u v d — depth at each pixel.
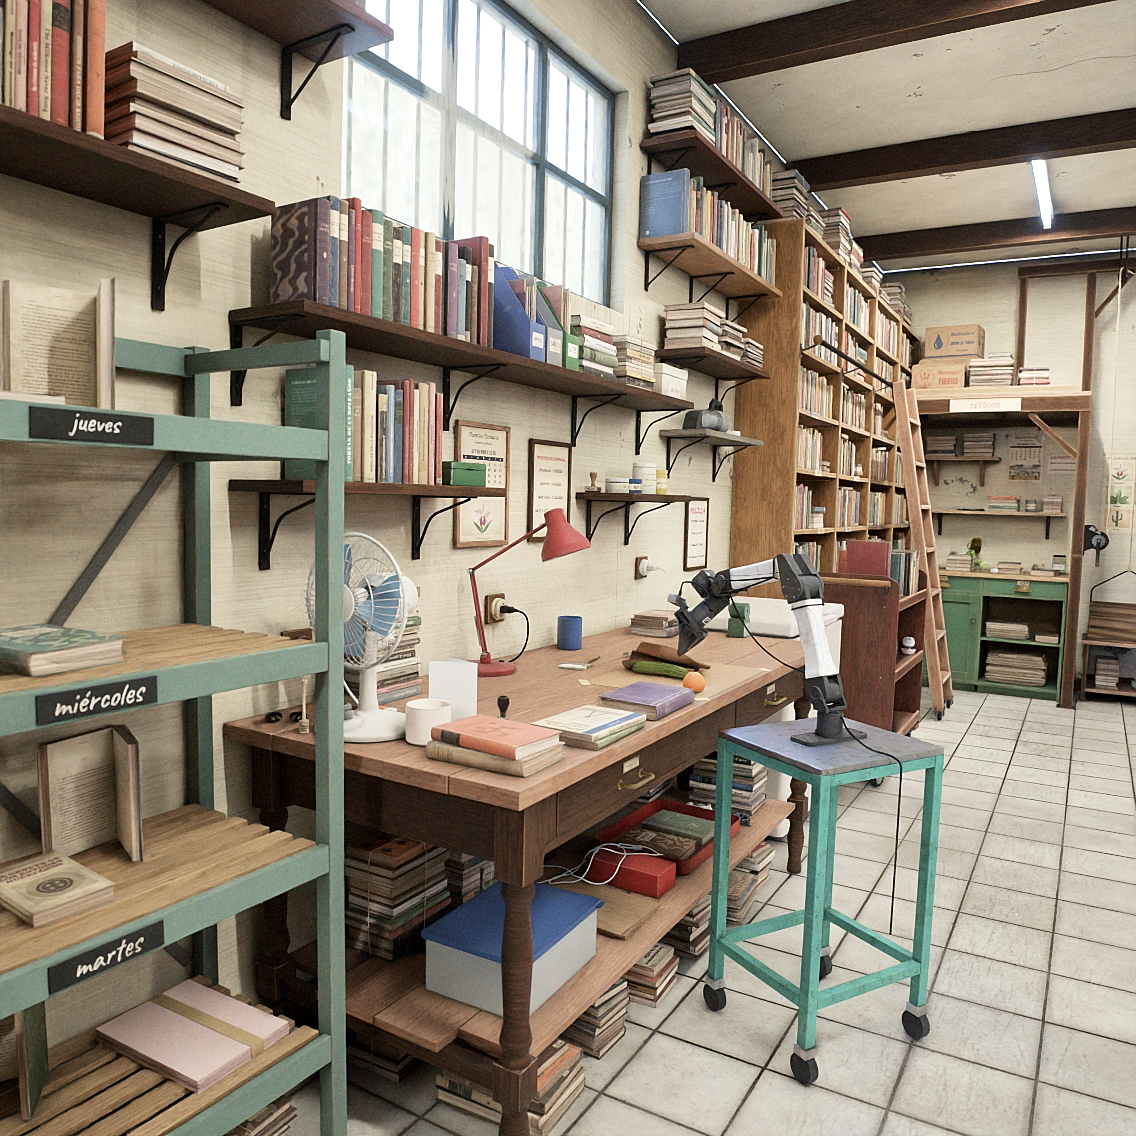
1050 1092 1.948
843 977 2.449
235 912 1.422
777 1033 2.180
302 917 2.102
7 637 1.312
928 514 5.812
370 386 1.923
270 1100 1.504
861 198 5.346
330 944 1.611
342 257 1.808
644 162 3.384
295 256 1.786
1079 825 3.665
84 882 1.346
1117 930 2.729
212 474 1.819
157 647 1.470
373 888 2.005
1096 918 2.812
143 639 1.563
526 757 1.573
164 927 1.309
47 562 1.535
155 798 1.746
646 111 3.374
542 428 2.880
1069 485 6.427
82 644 1.271
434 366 2.401
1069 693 5.875
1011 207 5.392
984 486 6.729
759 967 2.110
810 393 4.468
